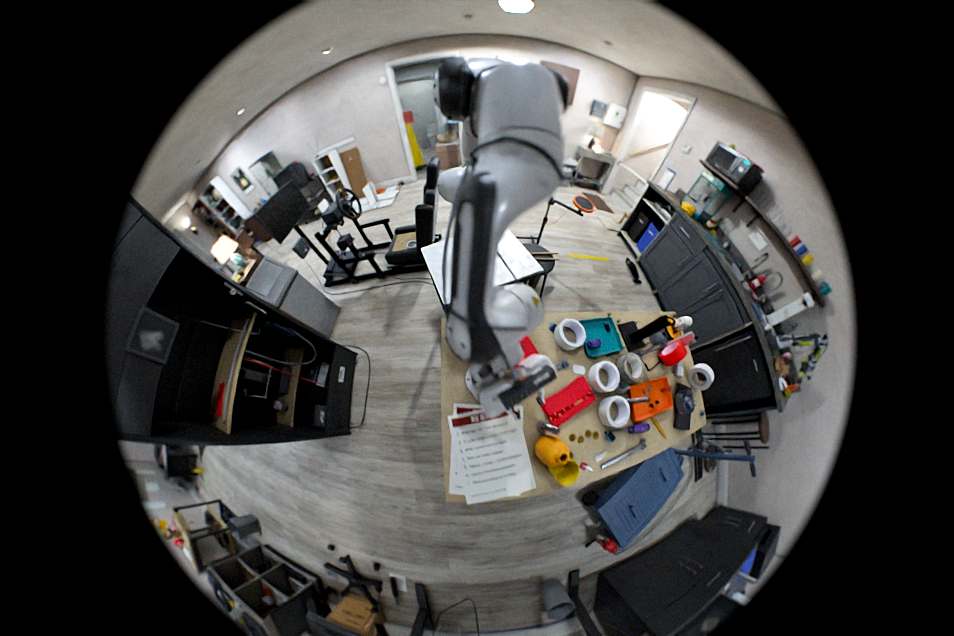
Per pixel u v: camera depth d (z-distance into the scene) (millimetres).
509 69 67
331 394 926
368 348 1342
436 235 1785
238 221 1702
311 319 1137
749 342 507
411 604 483
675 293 1241
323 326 1281
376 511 852
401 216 2078
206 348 336
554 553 718
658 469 768
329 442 1032
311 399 1085
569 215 2089
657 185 1119
